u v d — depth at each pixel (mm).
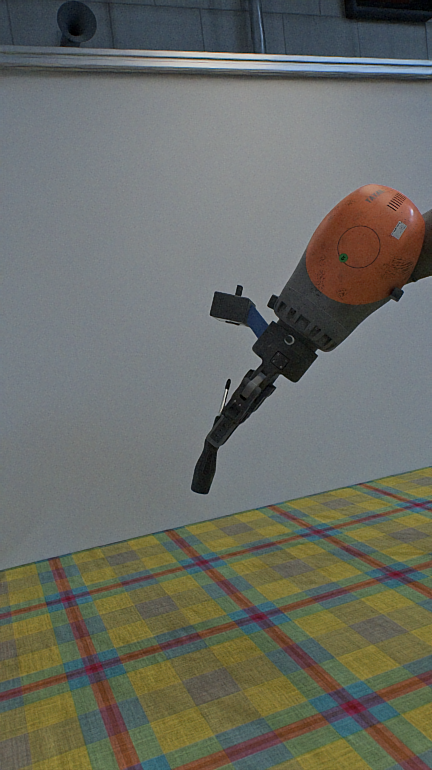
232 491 1283
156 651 785
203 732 622
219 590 937
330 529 1133
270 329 784
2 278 1098
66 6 2331
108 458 1186
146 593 958
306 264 760
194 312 1229
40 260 1118
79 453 1166
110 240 1161
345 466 1377
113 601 944
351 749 573
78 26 2412
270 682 691
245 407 761
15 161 1093
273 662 729
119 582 1011
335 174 1321
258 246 1269
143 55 1131
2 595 1016
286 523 1192
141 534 1219
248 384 748
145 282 1190
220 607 883
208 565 1037
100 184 1148
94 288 1156
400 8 3002
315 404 1340
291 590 909
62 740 635
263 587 930
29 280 1114
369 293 741
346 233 727
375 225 717
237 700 666
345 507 1243
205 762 579
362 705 633
